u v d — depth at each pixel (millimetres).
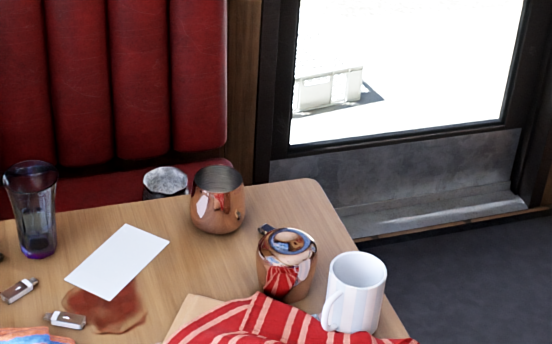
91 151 2066
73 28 1911
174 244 1450
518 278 2572
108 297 1337
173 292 1357
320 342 1269
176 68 2044
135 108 2046
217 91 2094
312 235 1490
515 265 2620
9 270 1373
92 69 1969
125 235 1460
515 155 2866
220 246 1453
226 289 1370
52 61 1946
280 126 2512
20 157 2015
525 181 2866
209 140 2153
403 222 2765
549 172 2810
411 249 2657
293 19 2331
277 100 2459
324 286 1388
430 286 2525
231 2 2132
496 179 2899
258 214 1528
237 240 1468
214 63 2057
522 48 2625
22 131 1982
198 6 1978
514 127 2795
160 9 1962
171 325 1299
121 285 1361
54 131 2042
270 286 1332
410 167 2749
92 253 1420
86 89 1985
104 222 1486
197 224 1466
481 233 2738
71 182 2065
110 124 2061
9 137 1982
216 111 2117
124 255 1418
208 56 2043
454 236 2719
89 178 2082
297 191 1589
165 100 2072
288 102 2474
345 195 2731
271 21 2189
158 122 2083
